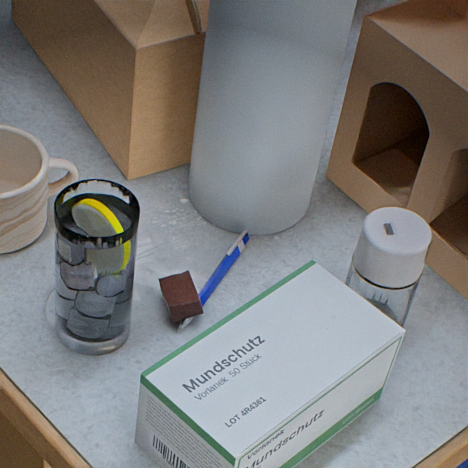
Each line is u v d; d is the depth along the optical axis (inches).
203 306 38.05
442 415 35.92
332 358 32.54
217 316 37.81
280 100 35.76
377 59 37.79
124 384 35.61
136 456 33.89
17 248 38.76
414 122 44.11
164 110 39.95
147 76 38.38
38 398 34.97
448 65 35.93
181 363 31.93
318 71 35.30
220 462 30.76
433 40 36.73
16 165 39.84
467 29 37.24
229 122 36.97
